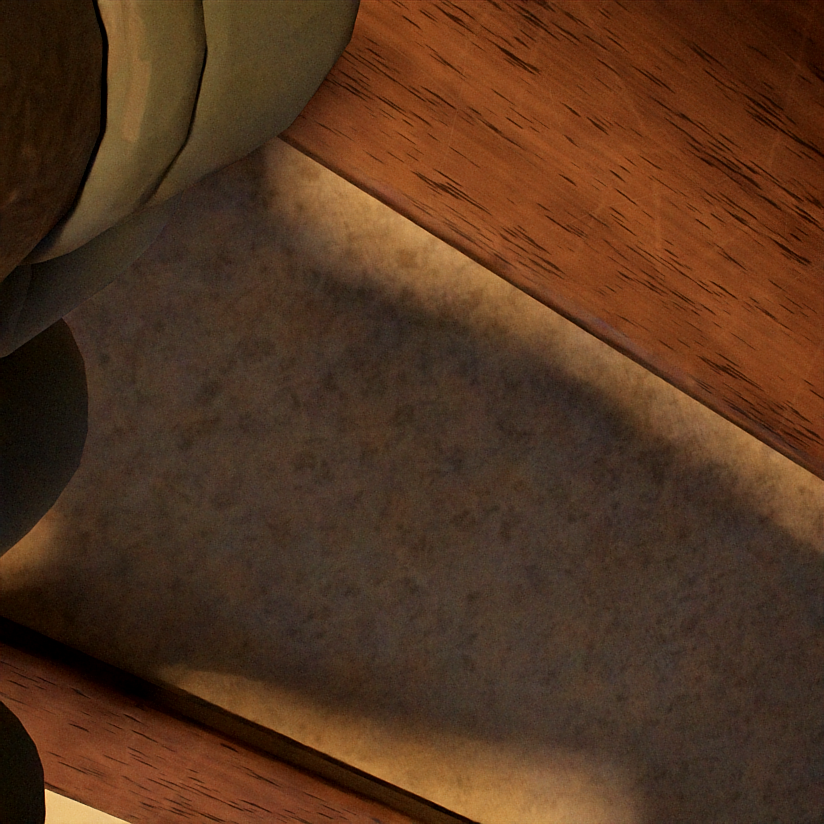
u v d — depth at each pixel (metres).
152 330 0.345
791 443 0.365
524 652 0.395
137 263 0.340
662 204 0.339
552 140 0.327
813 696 0.428
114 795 0.348
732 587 0.411
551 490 0.387
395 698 0.386
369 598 0.378
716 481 0.402
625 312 0.342
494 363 0.374
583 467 0.388
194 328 0.348
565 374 0.381
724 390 0.355
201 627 0.365
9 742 0.098
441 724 0.392
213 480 0.358
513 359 0.375
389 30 0.311
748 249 0.349
